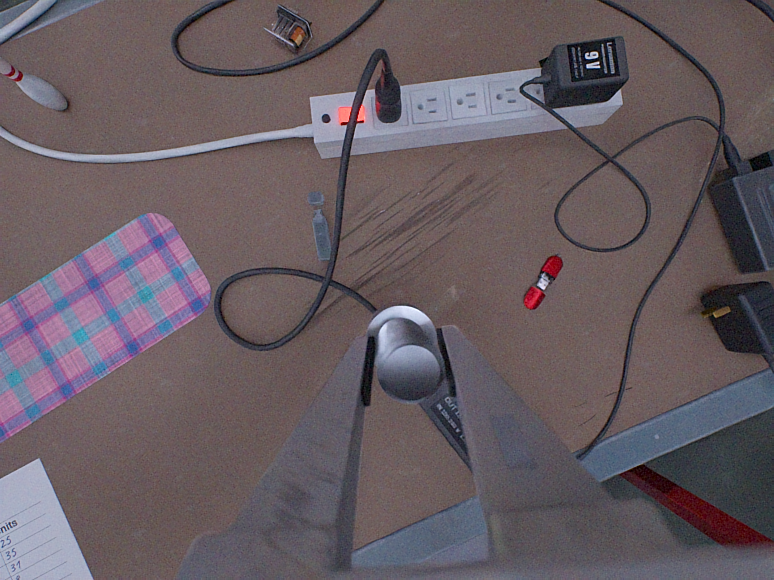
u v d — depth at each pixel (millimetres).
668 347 365
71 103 400
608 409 363
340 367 107
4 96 403
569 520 52
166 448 375
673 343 365
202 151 386
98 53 402
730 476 1199
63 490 376
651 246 371
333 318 377
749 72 378
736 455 1202
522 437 70
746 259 352
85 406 380
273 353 377
